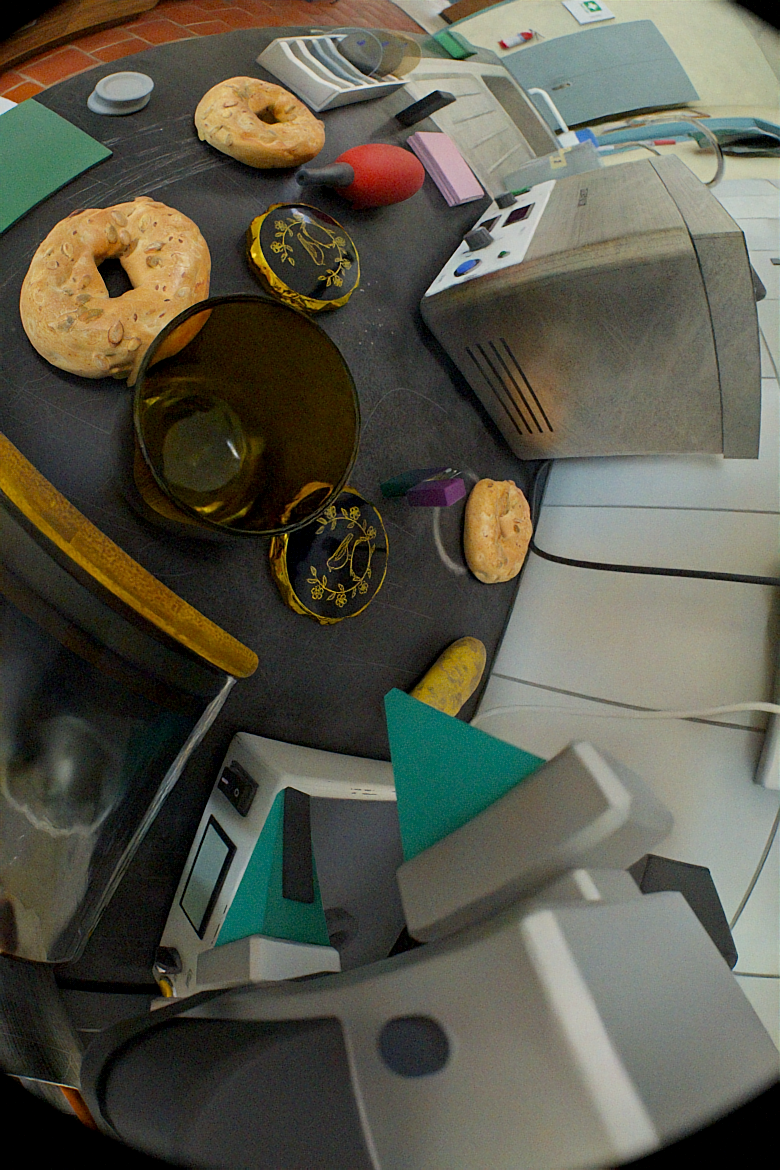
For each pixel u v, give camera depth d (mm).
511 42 1192
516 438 340
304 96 157
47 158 66
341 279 202
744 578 219
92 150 82
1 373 95
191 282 128
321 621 217
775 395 290
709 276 133
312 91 152
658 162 180
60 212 89
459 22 1117
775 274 323
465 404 322
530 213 233
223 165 142
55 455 121
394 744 67
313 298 191
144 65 67
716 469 316
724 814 186
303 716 225
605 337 207
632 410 250
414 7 1123
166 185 124
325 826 160
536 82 1452
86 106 62
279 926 53
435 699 270
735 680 232
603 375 235
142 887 141
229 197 152
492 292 215
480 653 308
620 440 283
